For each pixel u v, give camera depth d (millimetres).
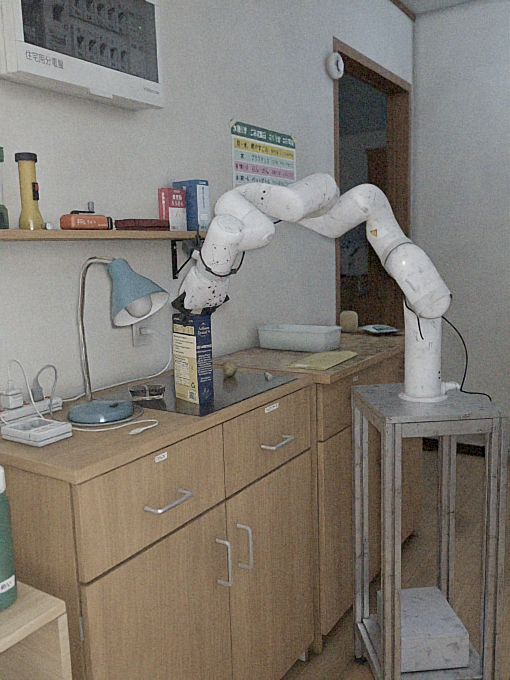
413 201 3653
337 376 1788
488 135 3373
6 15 1284
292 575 1736
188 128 1902
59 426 1205
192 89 1907
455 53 3407
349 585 2033
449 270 3594
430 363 1562
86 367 1387
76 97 1534
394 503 1482
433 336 1554
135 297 1211
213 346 2074
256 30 2184
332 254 2798
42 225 1326
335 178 2777
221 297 1389
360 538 1812
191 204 1783
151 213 1784
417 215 3652
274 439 1608
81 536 1071
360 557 1821
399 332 2527
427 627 1639
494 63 3305
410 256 1458
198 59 1924
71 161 1532
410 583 2306
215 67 1998
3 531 1016
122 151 1675
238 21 2090
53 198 1493
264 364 1926
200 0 1916
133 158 1711
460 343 3619
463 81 3404
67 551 1096
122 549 1156
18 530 1172
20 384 1444
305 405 1744
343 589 1993
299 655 1801
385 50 3186
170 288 1873
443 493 1811
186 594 1329
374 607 2160
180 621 1317
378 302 4307
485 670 1568
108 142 1631
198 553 1357
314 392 1794
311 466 1836
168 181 1838
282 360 1984
